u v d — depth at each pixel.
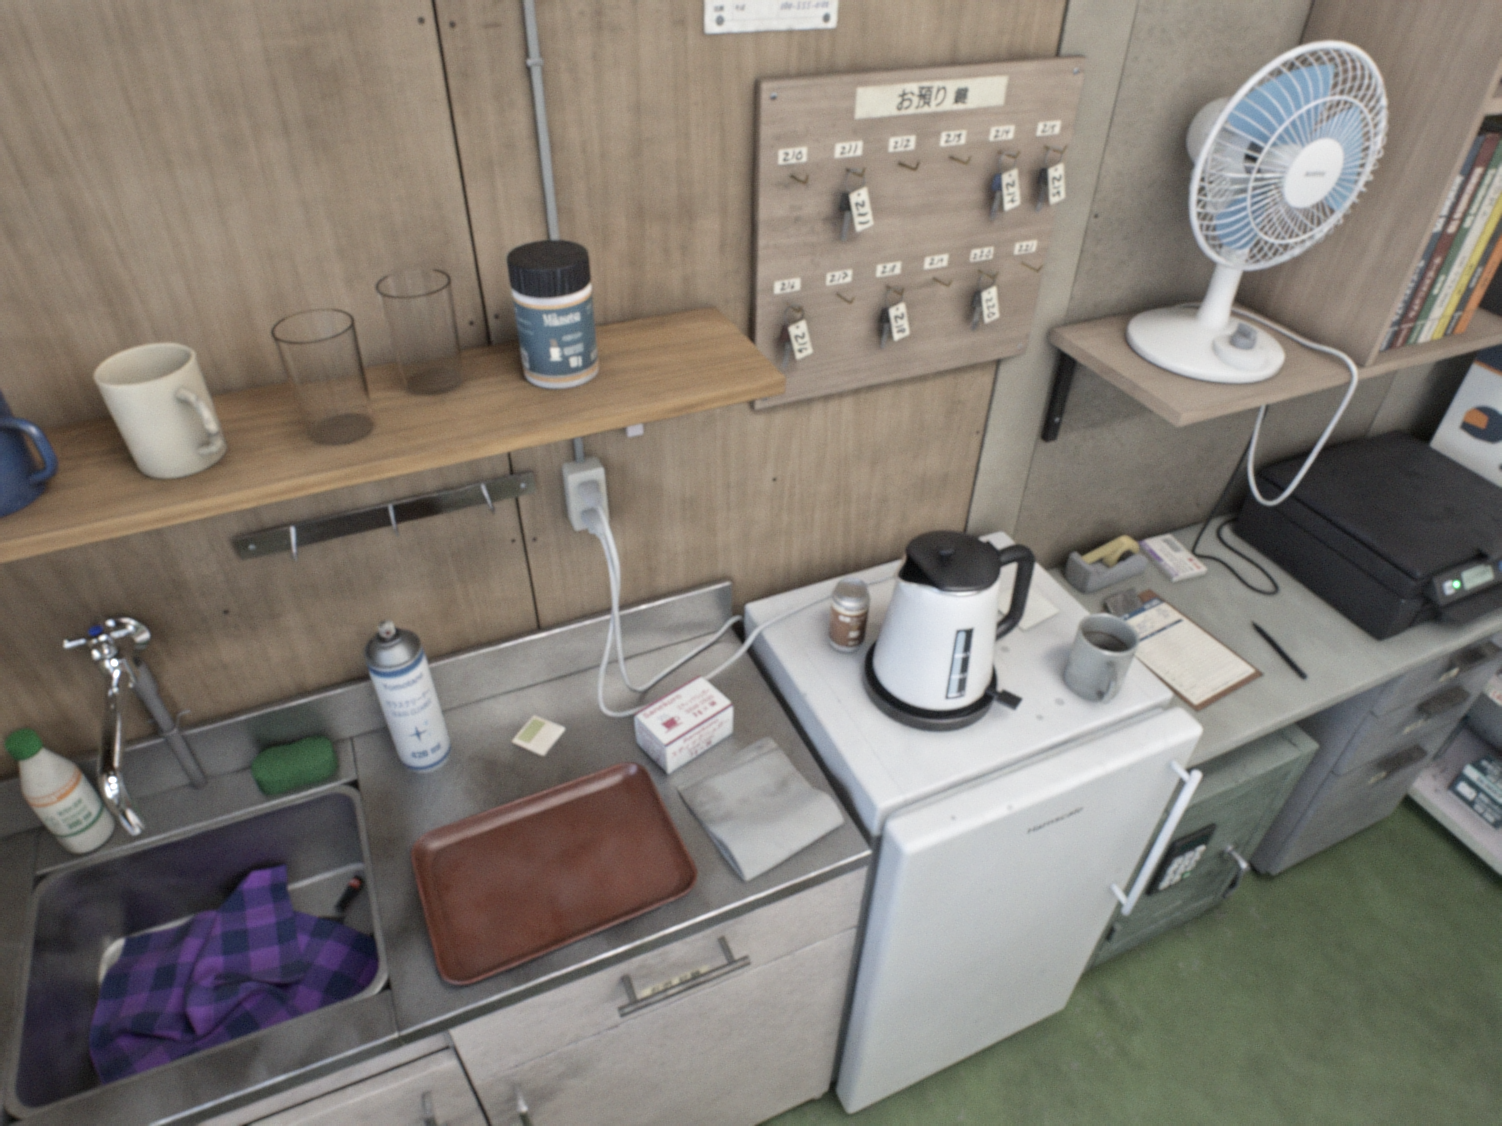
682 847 1.110
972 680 1.183
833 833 1.150
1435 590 1.495
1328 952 1.871
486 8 0.832
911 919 1.198
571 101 0.910
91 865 1.100
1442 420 2.009
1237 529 1.787
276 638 1.132
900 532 1.488
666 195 1.007
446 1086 1.057
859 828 1.193
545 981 1.003
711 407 0.948
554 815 1.159
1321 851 2.058
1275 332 1.349
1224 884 1.880
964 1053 1.645
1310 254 1.297
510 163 0.921
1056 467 1.552
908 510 1.465
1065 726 1.222
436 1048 1.033
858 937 1.317
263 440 0.859
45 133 0.751
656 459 1.210
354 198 0.881
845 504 1.400
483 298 0.994
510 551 1.200
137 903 1.160
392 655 1.089
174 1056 1.043
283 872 1.219
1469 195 1.179
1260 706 1.454
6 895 1.058
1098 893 1.433
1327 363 1.276
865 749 1.189
